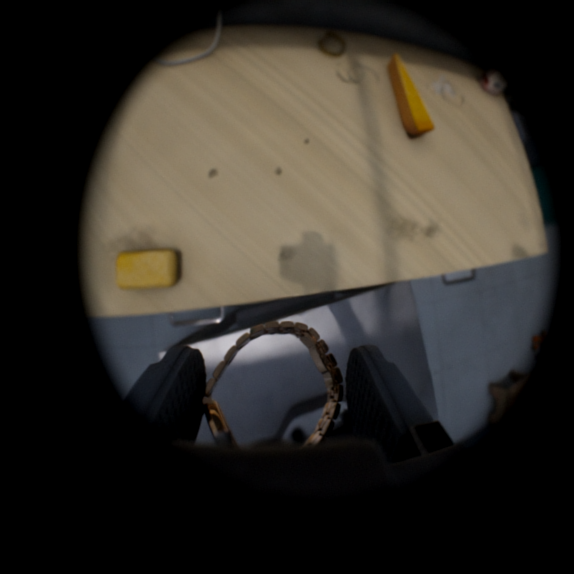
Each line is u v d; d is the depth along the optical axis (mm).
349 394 100
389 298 473
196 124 363
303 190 383
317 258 371
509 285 1436
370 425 74
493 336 1346
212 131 367
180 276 324
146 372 66
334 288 369
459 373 1256
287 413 396
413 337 471
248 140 377
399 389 71
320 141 404
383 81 459
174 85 365
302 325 119
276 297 348
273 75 407
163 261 294
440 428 55
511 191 493
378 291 471
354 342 444
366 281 382
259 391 396
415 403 66
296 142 394
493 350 1332
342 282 373
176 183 342
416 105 418
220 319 383
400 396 68
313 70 427
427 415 61
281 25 432
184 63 375
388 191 417
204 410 84
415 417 60
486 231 454
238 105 384
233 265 343
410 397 68
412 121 418
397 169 429
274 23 429
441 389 1218
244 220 356
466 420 1222
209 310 1044
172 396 63
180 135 355
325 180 394
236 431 375
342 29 463
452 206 443
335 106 423
